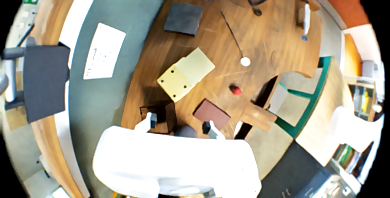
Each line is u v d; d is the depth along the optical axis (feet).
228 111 1.122
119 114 1.251
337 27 2.221
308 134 0.908
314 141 0.899
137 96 1.247
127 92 1.252
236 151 0.456
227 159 0.413
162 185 0.271
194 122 1.192
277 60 0.959
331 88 0.760
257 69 1.012
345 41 2.168
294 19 0.821
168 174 0.322
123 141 0.363
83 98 0.647
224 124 1.119
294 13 0.802
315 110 0.855
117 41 0.759
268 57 0.973
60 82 0.180
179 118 1.210
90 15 0.413
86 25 0.428
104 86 0.846
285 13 0.833
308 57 0.869
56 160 0.182
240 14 0.942
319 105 0.835
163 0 0.977
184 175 0.332
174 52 1.108
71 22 0.281
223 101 1.114
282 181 3.118
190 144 0.440
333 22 2.267
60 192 0.262
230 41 1.010
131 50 0.993
